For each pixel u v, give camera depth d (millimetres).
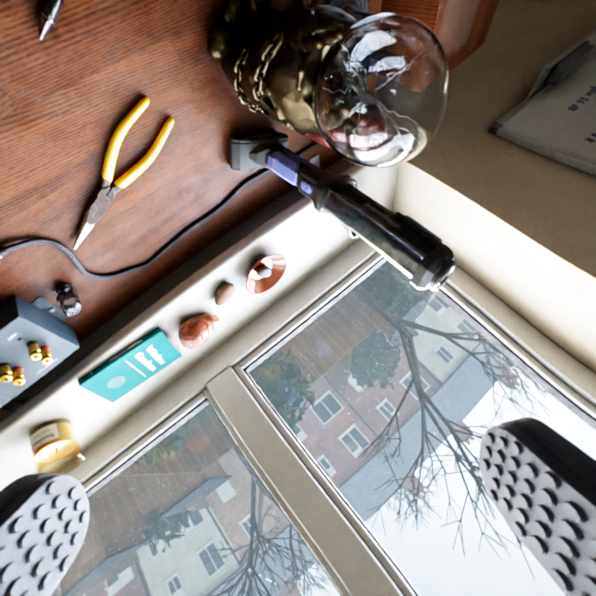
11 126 255
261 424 579
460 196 545
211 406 640
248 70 285
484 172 560
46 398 437
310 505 497
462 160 586
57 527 62
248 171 475
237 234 578
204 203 465
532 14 849
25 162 278
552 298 499
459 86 726
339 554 452
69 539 64
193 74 321
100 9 242
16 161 273
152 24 268
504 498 61
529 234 475
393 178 654
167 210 430
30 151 275
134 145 337
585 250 443
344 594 436
